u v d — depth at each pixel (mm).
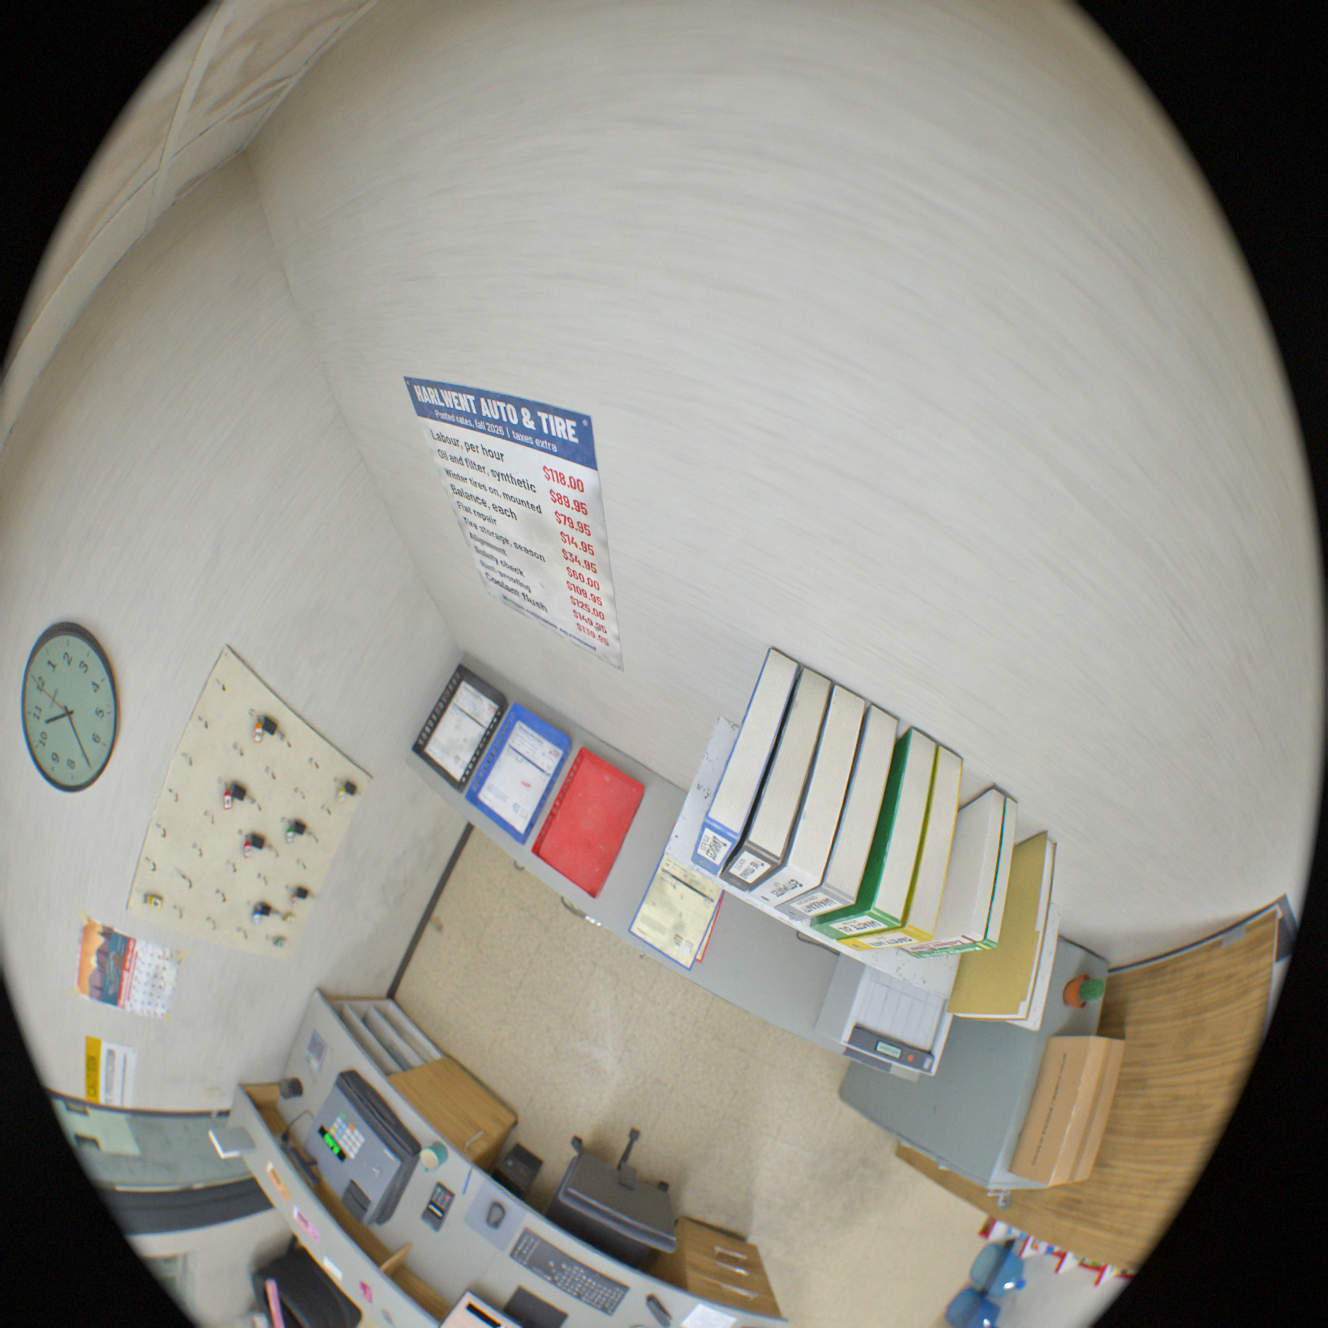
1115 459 210
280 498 827
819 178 238
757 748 642
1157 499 186
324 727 1197
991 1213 638
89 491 284
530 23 190
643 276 388
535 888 2225
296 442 815
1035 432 264
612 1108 1743
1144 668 284
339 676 1212
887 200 221
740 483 530
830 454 432
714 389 453
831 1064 1754
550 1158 1617
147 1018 470
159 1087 437
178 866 664
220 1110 717
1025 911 557
